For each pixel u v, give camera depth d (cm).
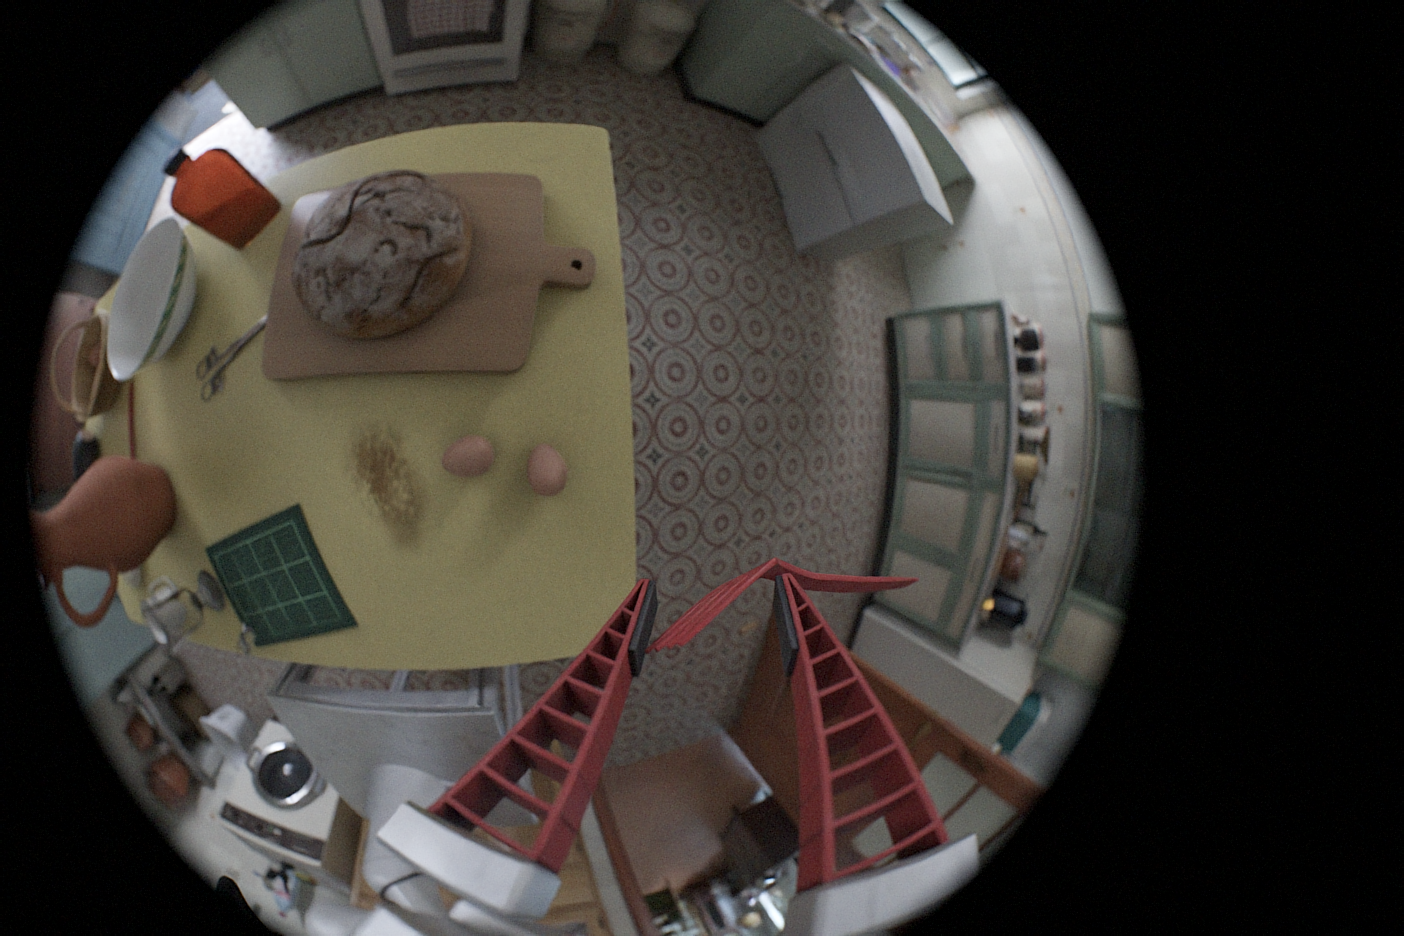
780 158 104.3
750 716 154.2
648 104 97.4
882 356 147.3
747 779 192.4
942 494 117.3
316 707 32.6
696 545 133.4
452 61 59.6
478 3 30.6
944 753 40.2
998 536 78.6
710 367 122.9
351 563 35.1
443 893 44.7
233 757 77.3
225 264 23.4
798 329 130.0
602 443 39.6
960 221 84.6
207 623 29.3
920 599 126.9
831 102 59.2
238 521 30.1
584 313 36.8
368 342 30.1
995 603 87.1
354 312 23.8
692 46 72.4
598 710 6.0
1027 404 72.5
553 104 90.2
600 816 113.5
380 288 23.4
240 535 30.1
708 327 120.3
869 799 60.2
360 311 23.9
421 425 34.9
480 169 30.7
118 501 12.9
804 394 135.4
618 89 93.1
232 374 27.3
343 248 20.5
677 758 160.3
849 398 143.4
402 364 31.4
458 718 37.6
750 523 138.2
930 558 123.2
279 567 32.3
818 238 108.6
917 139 59.9
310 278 20.8
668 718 149.7
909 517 140.3
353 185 19.6
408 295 25.5
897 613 150.3
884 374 149.4
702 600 10.4
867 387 146.3
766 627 153.0
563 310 36.3
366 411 33.1
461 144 29.2
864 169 68.2
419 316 28.4
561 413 38.1
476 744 38.9
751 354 126.1
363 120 72.3
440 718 37.0
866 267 136.8
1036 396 66.6
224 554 29.5
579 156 32.9
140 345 17.3
